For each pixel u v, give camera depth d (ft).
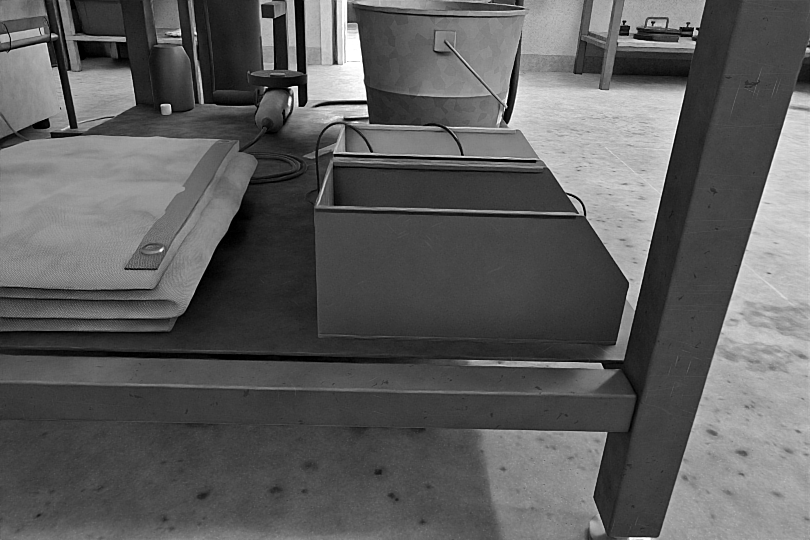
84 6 9.324
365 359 2.882
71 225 1.994
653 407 1.676
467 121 2.904
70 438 2.348
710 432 2.500
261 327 1.906
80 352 2.857
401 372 1.742
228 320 1.937
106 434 2.374
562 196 2.146
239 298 2.065
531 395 1.678
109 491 2.122
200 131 4.039
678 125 1.491
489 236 1.721
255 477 2.202
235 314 1.971
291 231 2.592
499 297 1.806
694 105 1.415
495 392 1.677
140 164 2.583
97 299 1.800
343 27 11.096
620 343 1.891
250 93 4.482
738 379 2.836
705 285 1.514
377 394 1.672
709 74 1.351
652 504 1.833
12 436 2.347
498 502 2.135
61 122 6.727
